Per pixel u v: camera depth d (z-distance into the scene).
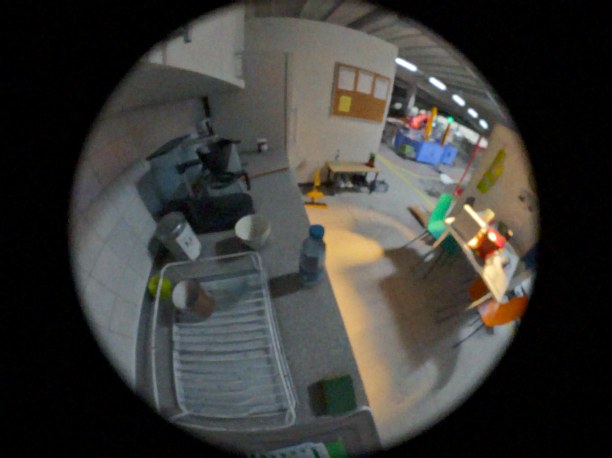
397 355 0.887
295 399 0.218
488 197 1.183
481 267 0.650
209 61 0.210
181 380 0.198
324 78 1.321
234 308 0.368
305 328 0.351
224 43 0.256
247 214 0.568
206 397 0.174
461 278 1.343
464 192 1.587
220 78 0.317
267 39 0.855
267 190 0.757
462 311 0.772
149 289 0.303
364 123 1.832
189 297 0.318
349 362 0.287
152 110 0.319
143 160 0.341
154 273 0.382
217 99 0.798
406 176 3.179
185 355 0.250
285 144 1.216
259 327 0.319
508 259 0.592
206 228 0.532
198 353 0.264
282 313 0.376
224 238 0.537
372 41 0.921
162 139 0.434
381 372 0.806
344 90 1.448
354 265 1.517
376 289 1.333
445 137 3.502
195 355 0.258
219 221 0.534
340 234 1.798
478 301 0.640
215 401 0.185
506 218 0.929
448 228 0.938
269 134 1.117
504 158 0.780
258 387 0.218
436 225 1.335
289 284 0.436
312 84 1.365
